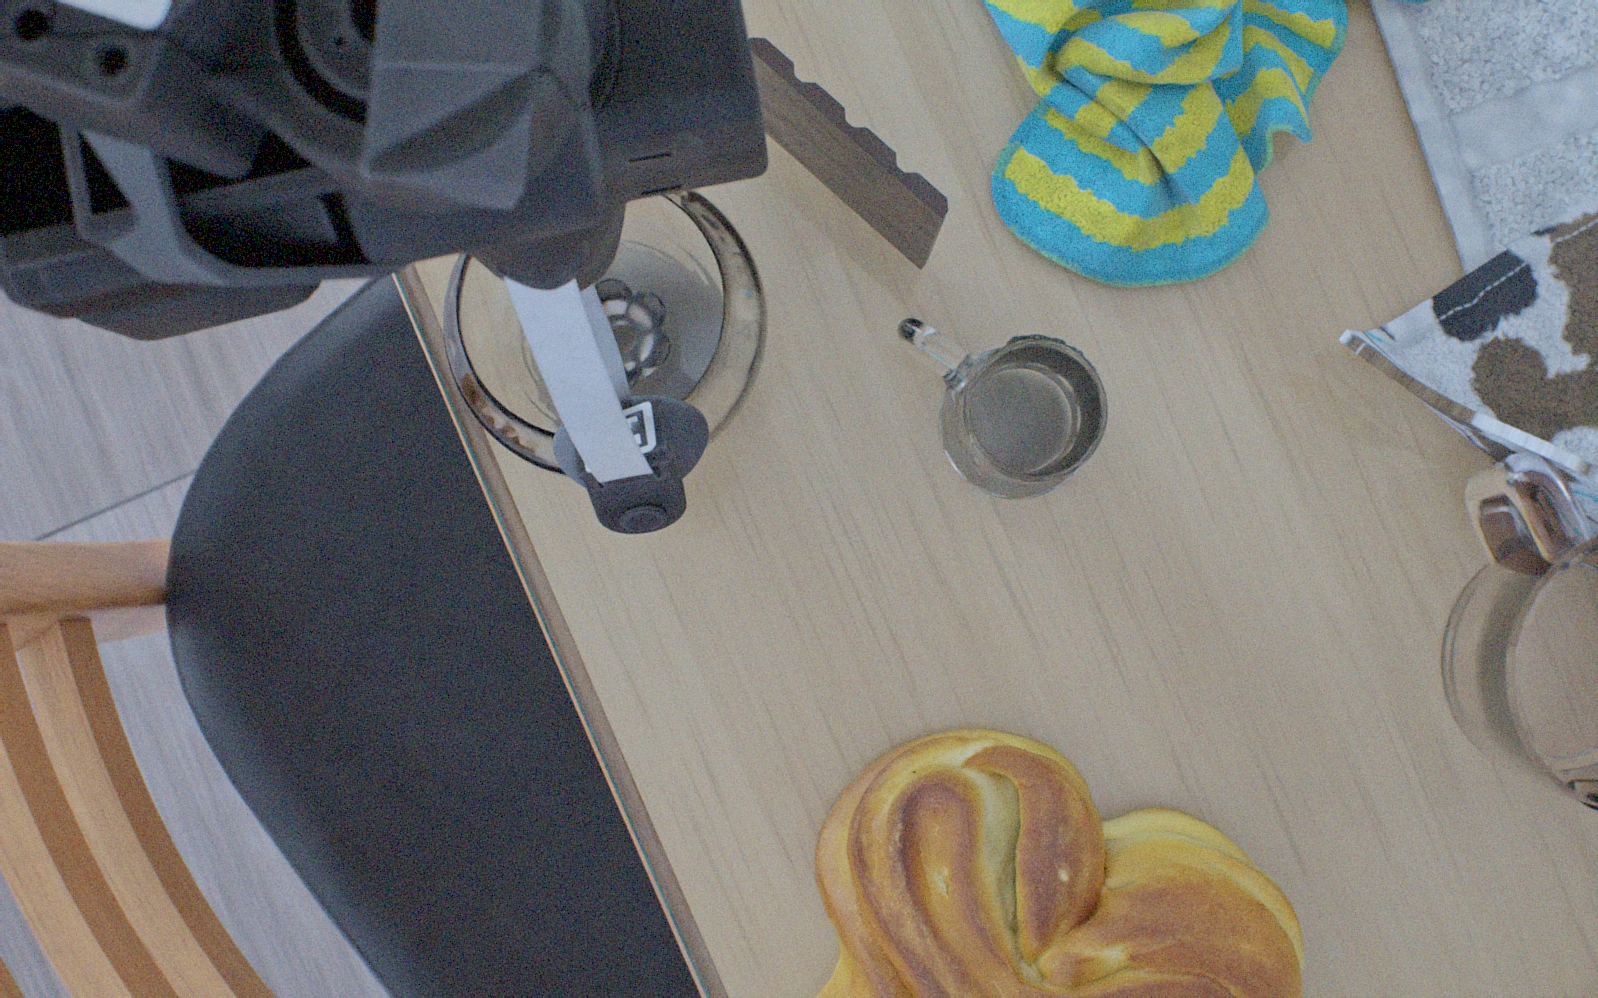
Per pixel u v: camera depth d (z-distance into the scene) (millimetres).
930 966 715
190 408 1498
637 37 424
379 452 1040
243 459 1046
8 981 793
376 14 325
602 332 570
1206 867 725
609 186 450
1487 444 727
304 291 460
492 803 1034
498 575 1035
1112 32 734
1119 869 725
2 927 1490
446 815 1035
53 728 945
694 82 423
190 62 300
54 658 945
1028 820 718
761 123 437
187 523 1049
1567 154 762
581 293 541
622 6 424
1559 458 683
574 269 469
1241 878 731
